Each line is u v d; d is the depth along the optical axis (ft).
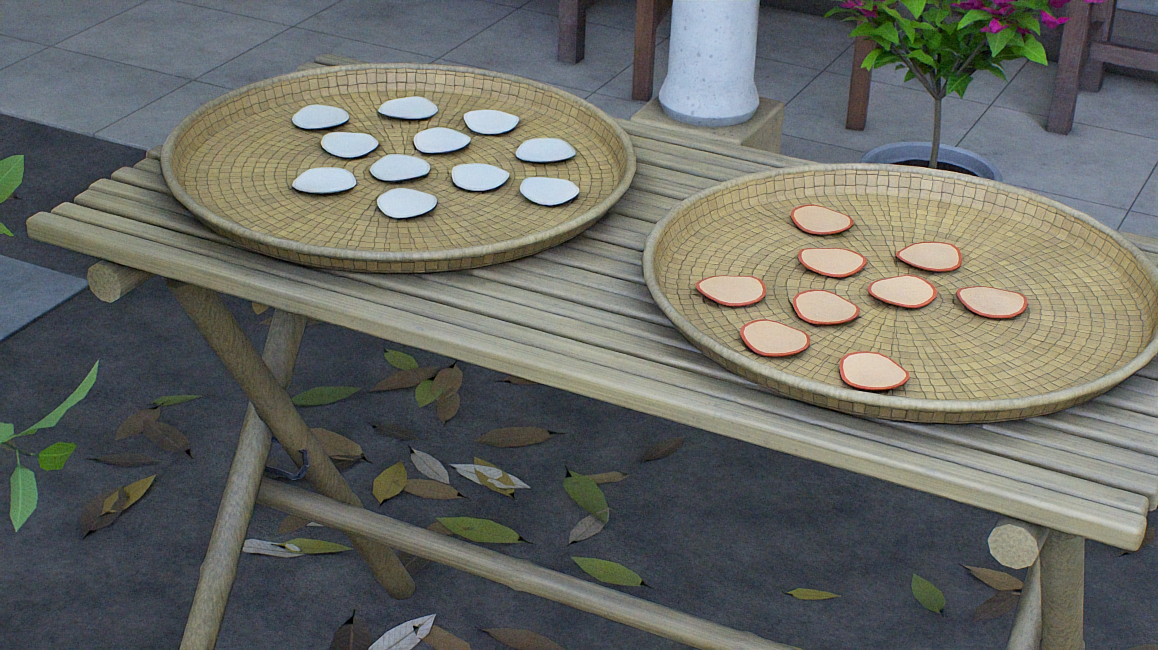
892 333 6.179
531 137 7.419
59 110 13.951
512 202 6.917
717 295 6.324
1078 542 5.772
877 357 6.001
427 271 6.422
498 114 7.565
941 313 6.307
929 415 5.684
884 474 5.581
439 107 7.642
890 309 6.318
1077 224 6.772
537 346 6.089
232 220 6.716
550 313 6.247
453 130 7.406
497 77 7.713
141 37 15.246
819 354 6.047
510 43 15.407
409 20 15.776
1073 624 6.262
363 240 6.618
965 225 6.881
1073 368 6.025
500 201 6.921
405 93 7.749
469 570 7.708
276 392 7.601
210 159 7.146
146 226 6.698
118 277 6.615
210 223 6.533
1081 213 6.768
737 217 6.874
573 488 9.995
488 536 9.607
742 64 11.525
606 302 6.325
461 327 6.148
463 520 9.706
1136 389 5.979
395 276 6.428
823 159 13.664
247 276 6.392
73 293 11.598
